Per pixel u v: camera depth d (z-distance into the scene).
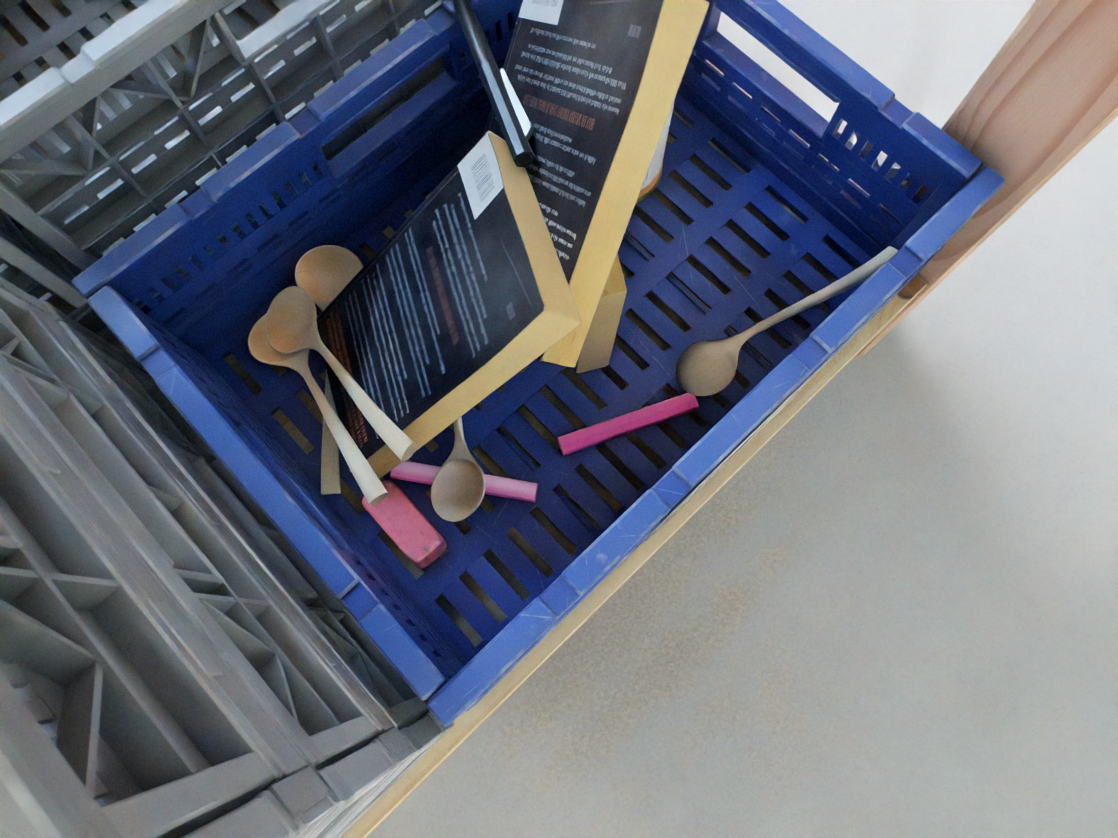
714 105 0.530
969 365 0.673
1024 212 0.713
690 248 0.517
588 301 0.379
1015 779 0.582
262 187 0.428
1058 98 0.363
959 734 0.591
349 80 0.428
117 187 0.439
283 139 0.418
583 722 0.597
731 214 0.523
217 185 0.410
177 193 0.474
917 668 0.605
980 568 0.625
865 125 0.437
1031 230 0.708
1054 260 0.700
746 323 0.502
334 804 0.219
